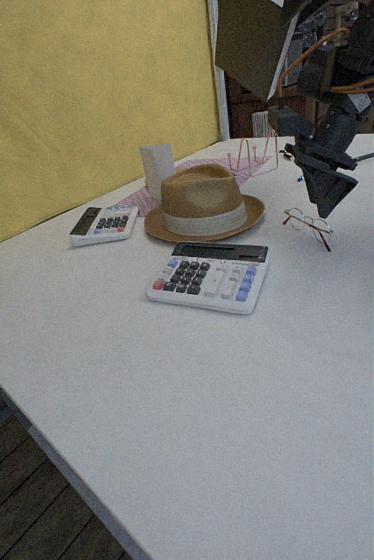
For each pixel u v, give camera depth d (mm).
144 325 464
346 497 247
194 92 1319
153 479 283
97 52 970
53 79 883
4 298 604
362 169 852
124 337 449
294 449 283
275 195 804
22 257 755
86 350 441
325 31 3150
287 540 231
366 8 389
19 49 809
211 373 370
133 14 1037
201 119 1393
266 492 259
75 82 932
